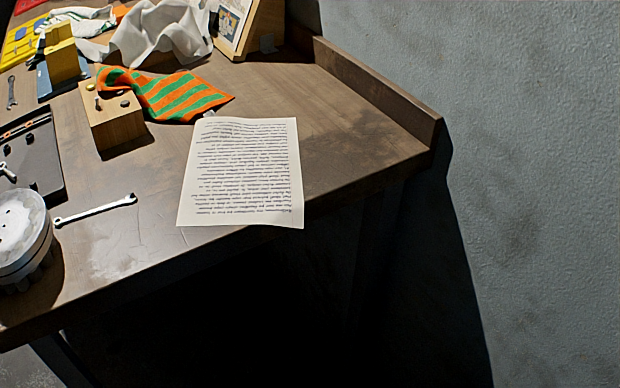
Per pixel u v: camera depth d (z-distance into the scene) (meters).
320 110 0.687
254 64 0.793
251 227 0.512
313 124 0.659
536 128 0.474
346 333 0.988
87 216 0.506
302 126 0.654
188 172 0.571
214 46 0.849
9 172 0.541
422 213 0.719
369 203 0.709
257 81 0.747
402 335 0.919
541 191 0.498
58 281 0.432
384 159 0.606
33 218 0.427
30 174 0.554
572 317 0.507
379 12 0.626
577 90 0.406
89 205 0.520
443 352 0.805
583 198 0.446
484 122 0.540
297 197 0.545
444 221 0.678
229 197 0.540
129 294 0.461
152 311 1.420
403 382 0.995
